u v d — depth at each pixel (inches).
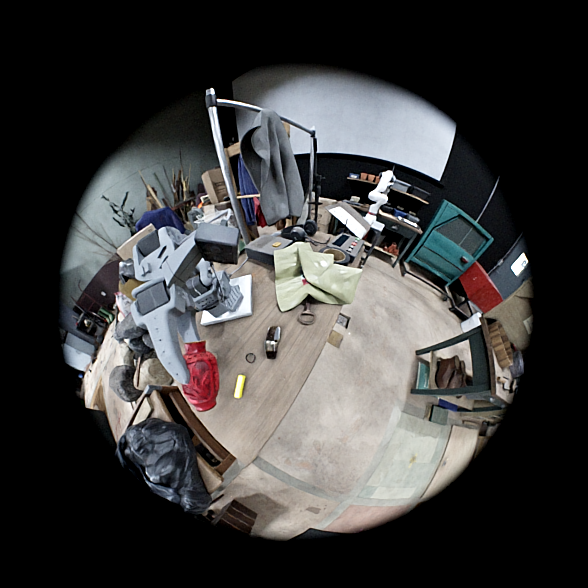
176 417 17.28
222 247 3.60
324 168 59.52
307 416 27.50
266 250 14.44
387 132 22.11
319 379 34.07
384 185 33.24
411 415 22.94
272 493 11.20
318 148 48.43
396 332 42.48
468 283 34.95
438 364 24.61
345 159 48.45
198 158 58.04
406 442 17.44
